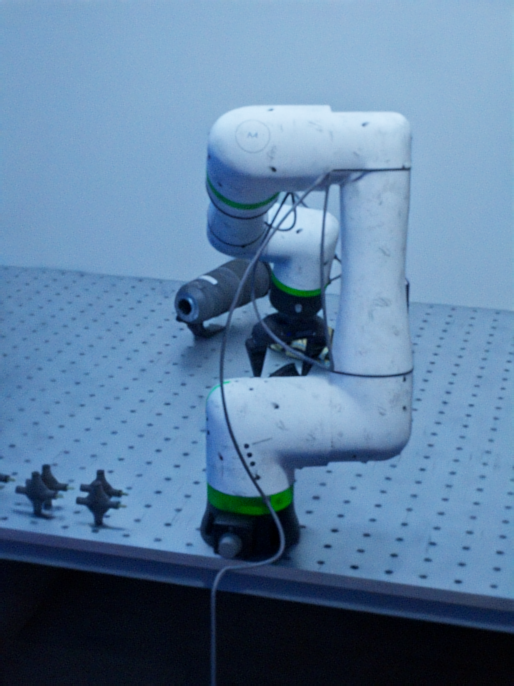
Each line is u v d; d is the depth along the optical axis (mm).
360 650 3202
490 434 2415
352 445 1954
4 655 3168
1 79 3198
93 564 2061
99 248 3285
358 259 1917
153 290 3189
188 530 2063
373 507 2141
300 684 3068
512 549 2015
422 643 3232
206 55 3048
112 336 2884
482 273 3056
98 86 3141
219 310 2845
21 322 2976
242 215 2038
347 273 1937
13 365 2717
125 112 3146
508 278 3044
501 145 2945
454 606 1923
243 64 3033
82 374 2674
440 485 2218
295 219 2091
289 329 2436
